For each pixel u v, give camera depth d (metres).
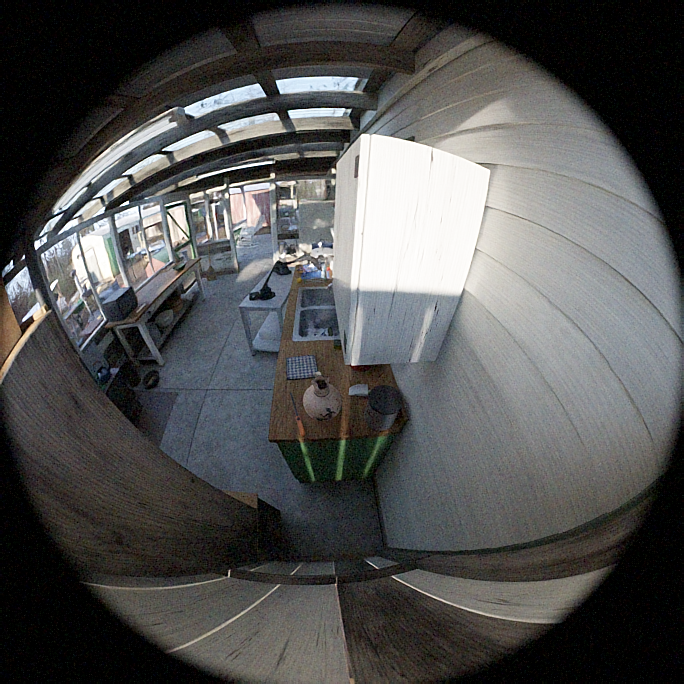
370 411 0.942
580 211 0.131
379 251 0.433
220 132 0.975
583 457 0.157
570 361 0.213
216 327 3.017
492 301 0.409
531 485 0.256
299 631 0.129
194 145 0.991
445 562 0.366
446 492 0.568
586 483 0.131
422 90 0.353
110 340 1.776
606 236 0.099
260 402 2.104
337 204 0.696
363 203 0.362
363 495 1.482
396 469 1.068
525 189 0.229
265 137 1.503
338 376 1.237
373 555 1.045
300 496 1.450
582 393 0.183
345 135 1.559
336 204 0.730
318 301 2.125
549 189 0.175
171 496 0.316
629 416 0.084
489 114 0.196
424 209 0.371
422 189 0.340
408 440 0.934
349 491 1.507
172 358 2.463
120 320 1.667
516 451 0.322
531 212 0.237
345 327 0.612
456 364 0.575
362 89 0.600
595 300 0.152
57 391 0.097
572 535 0.102
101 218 1.136
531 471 0.268
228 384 2.238
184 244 3.526
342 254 0.614
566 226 0.171
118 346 1.948
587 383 0.175
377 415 0.915
